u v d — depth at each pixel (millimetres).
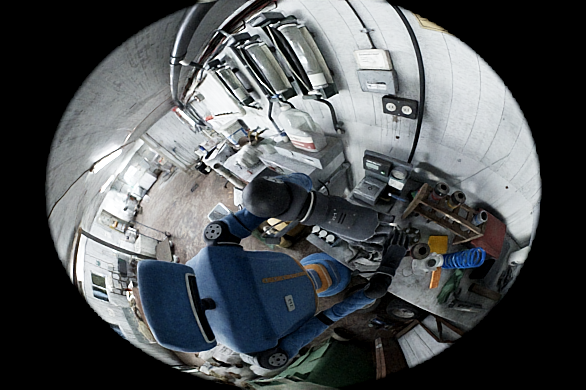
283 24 159
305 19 155
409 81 257
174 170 5251
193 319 101
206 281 260
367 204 694
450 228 351
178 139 3362
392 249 359
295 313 317
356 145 789
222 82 727
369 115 532
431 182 571
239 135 1613
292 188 209
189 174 4157
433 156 452
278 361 101
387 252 366
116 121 558
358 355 310
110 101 239
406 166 465
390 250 362
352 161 964
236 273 316
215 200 2722
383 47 180
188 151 3786
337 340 618
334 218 214
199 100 1438
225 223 426
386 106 394
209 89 1155
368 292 287
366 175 725
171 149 3365
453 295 210
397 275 435
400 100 331
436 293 278
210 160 2037
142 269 119
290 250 1623
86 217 950
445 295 237
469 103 142
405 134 484
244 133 1636
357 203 724
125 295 1143
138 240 2124
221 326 167
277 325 219
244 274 321
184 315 97
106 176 1667
